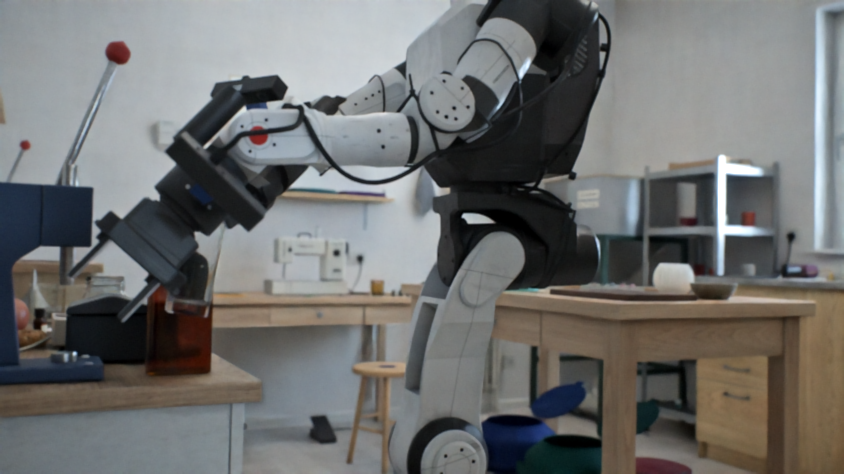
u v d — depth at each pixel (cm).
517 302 230.9
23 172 389.6
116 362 126.5
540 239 138.5
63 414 102.1
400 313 415.9
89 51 404.0
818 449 333.0
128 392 103.7
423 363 132.7
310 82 456.6
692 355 207.1
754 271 430.0
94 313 124.2
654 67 520.6
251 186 110.6
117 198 408.7
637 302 196.5
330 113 124.1
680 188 496.1
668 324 203.6
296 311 390.5
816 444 333.9
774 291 355.3
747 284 366.4
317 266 456.4
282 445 400.0
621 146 547.2
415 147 104.4
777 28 435.1
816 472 333.5
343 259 423.8
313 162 97.0
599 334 203.2
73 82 400.4
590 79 137.7
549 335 222.6
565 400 302.5
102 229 90.0
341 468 359.2
